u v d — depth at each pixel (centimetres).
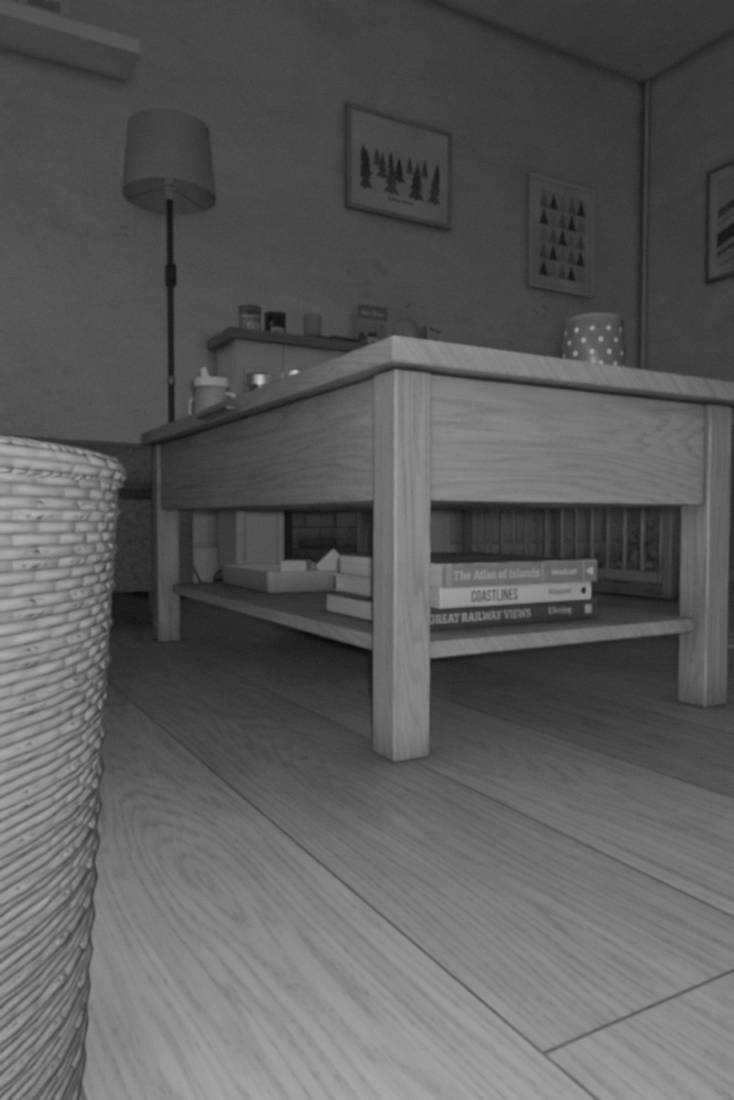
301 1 298.0
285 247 298.2
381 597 82.4
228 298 287.9
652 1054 36.7
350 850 59.4
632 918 49.3
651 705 106.3
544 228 358.4
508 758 82.5
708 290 359.1
